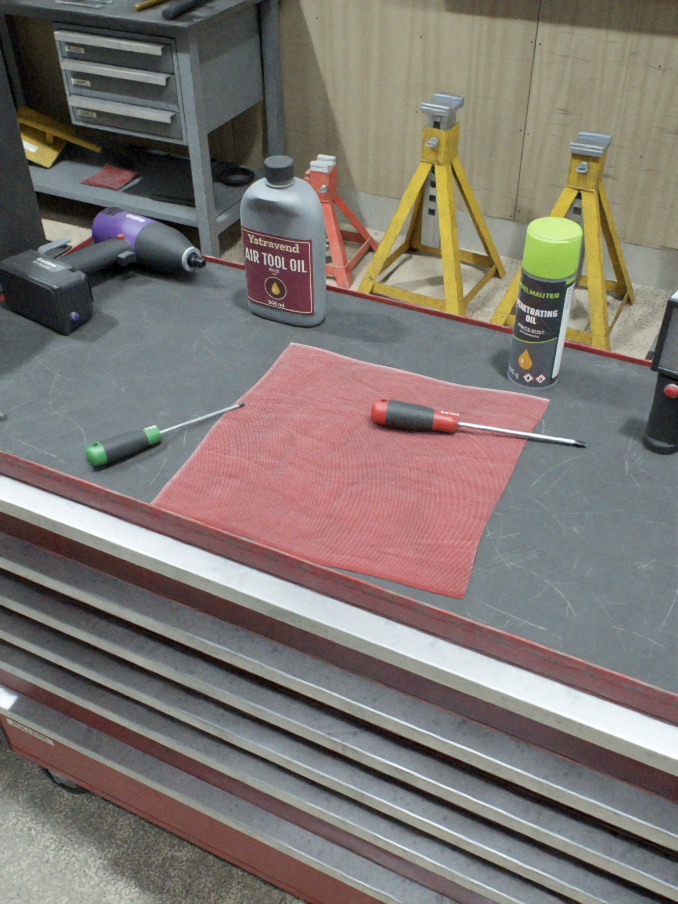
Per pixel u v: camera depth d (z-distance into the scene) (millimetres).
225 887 1646
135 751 1408
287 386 1176
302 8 3265
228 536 963
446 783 1004
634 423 1108
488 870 1107
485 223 3220
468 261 3405
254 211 1201
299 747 1141
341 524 978
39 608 1206
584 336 2953
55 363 1226
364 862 1269
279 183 1173
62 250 1544
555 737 912
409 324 1291
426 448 1075
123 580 1121
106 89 3097
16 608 1227
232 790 1340
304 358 1225
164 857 1690
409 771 1016
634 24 2811
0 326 1301
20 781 1814
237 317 1312
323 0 3212
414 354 1232
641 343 3006
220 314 1319
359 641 909
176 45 2868
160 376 1199
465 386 1170
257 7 3341
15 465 1075
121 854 1696
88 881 1658
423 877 1226
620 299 3227
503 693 853
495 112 3170
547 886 1025
